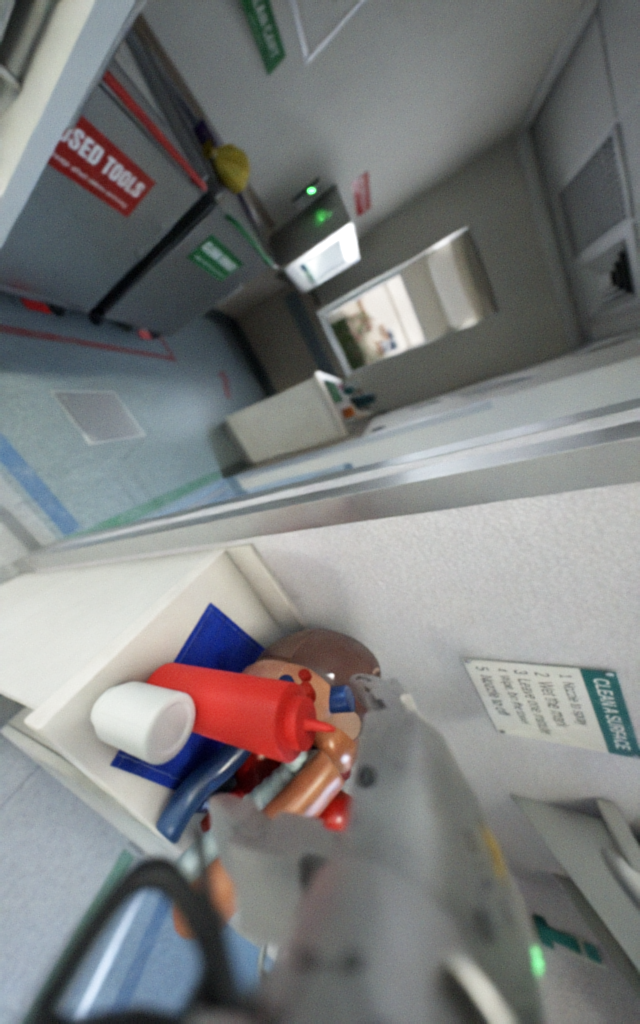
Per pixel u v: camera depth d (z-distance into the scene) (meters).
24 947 0.653
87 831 0.806
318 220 1.916
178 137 0.904
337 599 0.425
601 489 0.242
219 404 2.348
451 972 0.070
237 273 1.462
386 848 0.088
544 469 0.249
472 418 1.285
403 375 2.840
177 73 1.035
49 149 0.472
